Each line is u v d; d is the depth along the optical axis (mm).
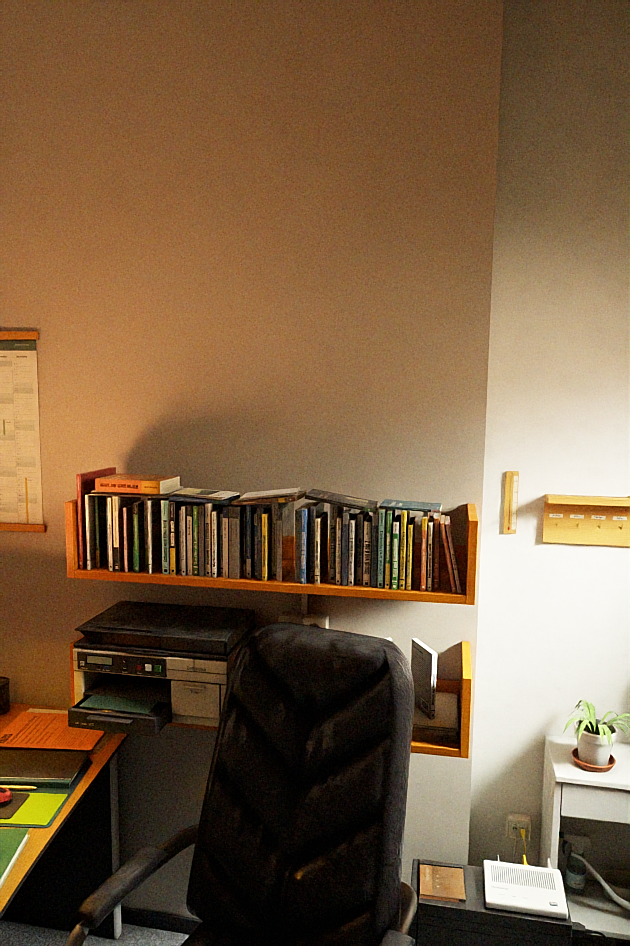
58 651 2240
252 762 1666
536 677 2240
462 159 1828
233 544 1816
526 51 2031
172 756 2205
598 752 2028
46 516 2191
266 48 1892
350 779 1566
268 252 1957
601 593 2170
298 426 1999
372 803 1532
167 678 1835
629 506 2035
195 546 1838
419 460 1943
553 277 2089
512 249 2102
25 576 2231
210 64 1926
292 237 1939
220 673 1805
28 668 2269
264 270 1965
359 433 1967
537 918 1810
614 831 2250
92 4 1971
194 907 1658
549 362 2120
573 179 2047
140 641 1856
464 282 1864
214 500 1823
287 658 1680
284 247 1946
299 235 1934
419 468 1946
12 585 2244
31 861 1502
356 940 1482
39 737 2004
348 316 1934
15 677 2283
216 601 2113
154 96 1967
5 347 2146
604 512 2125
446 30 1799
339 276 1926
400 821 1536
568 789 2019
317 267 1935
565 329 2100
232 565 1824
